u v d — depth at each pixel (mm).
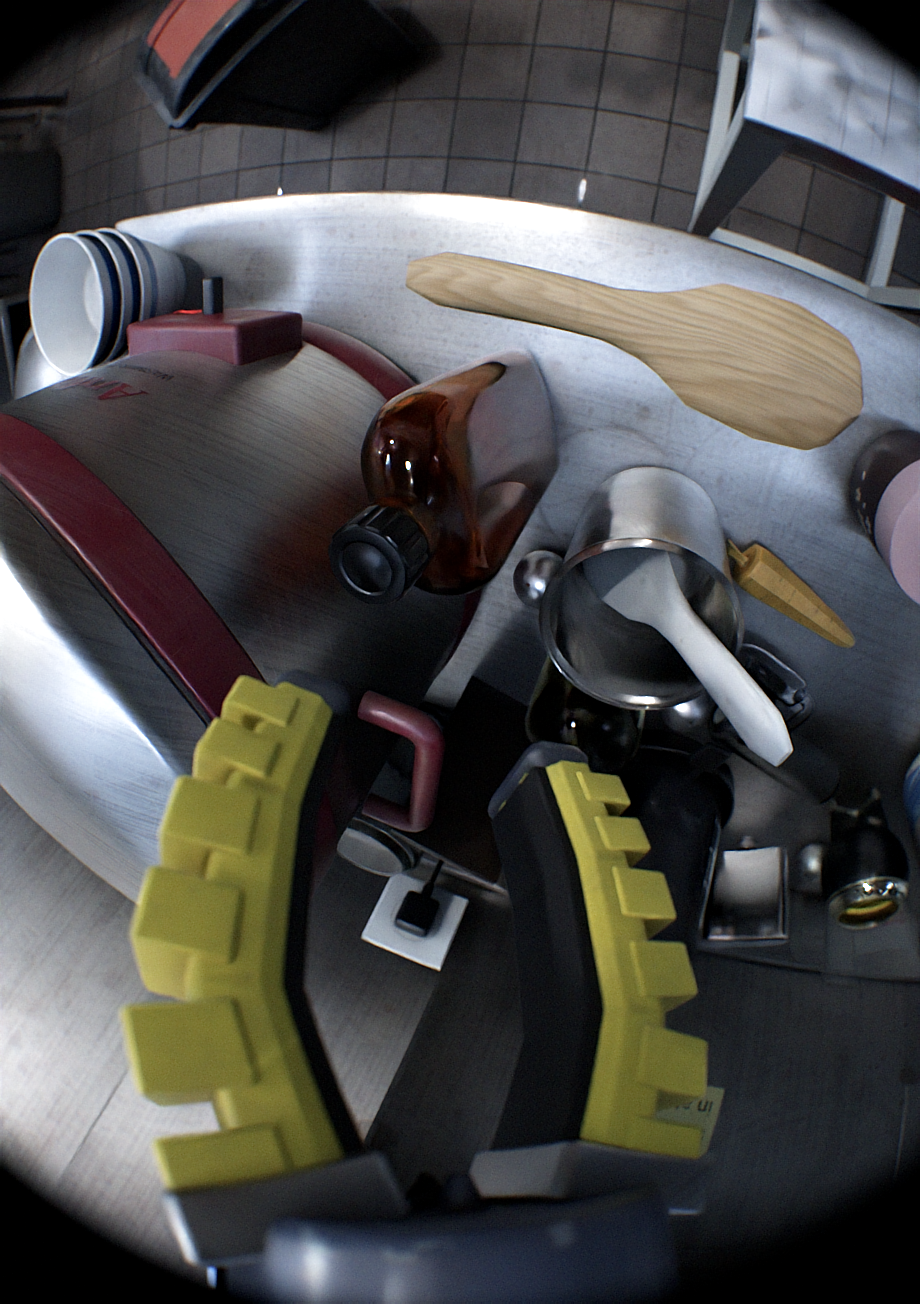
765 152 212
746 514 318
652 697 285
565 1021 59
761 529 319
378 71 722
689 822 392
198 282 343
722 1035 405
